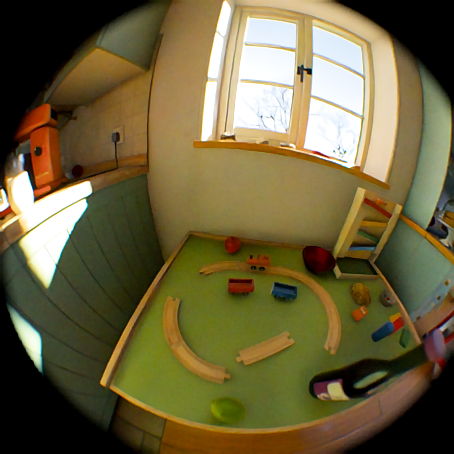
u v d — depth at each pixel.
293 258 0.593
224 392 0.168
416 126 0.223
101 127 0.383
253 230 0.652
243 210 0.605
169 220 0.664
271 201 0.572
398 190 0.439
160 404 0.110
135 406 0.195
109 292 0.360
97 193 0.293
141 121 0.400
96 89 0.211
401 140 0.308
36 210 0.084
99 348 0.228
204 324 0.316
